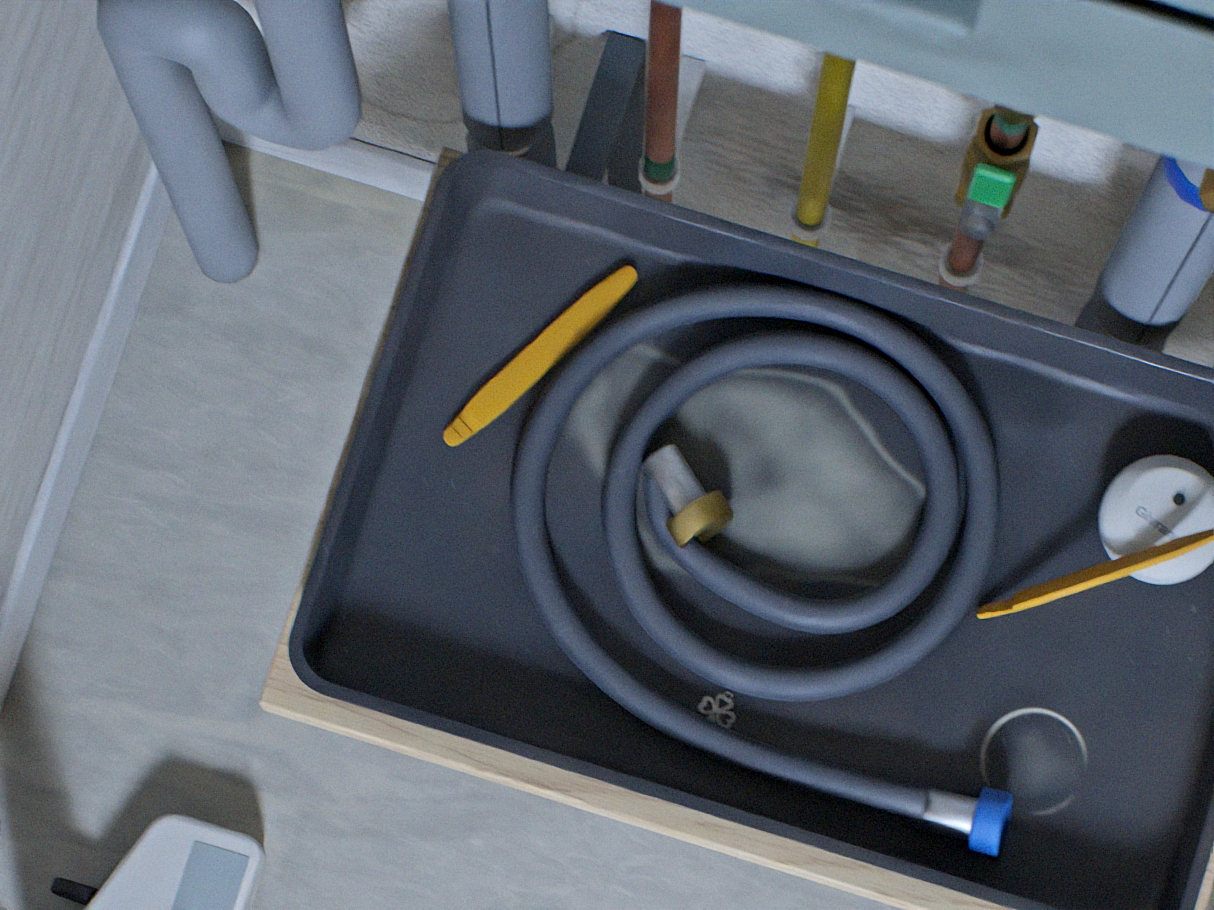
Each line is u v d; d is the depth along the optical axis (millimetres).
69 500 1846
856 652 1478
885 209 1661
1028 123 1312
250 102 1540
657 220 1468
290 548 1852
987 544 1467
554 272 1498
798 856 1470
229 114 1549
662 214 1461
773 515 1485
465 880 1830
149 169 1818
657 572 1482
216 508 1855
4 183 1552
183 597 1849
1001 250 1671
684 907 1829
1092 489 1487
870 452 1488
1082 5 711
